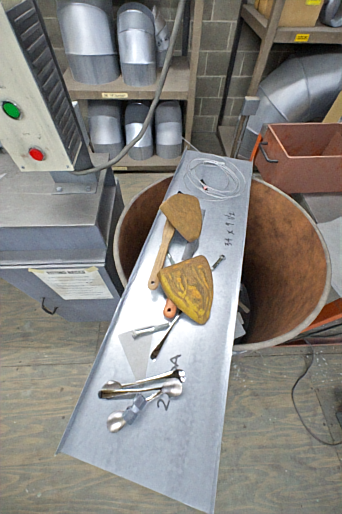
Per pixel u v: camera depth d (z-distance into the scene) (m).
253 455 0.983
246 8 1.547
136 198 0.636
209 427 0.348
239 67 1.990
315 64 1.514
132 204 0.628
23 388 1.108
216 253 0.531
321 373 1.165
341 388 1.129
